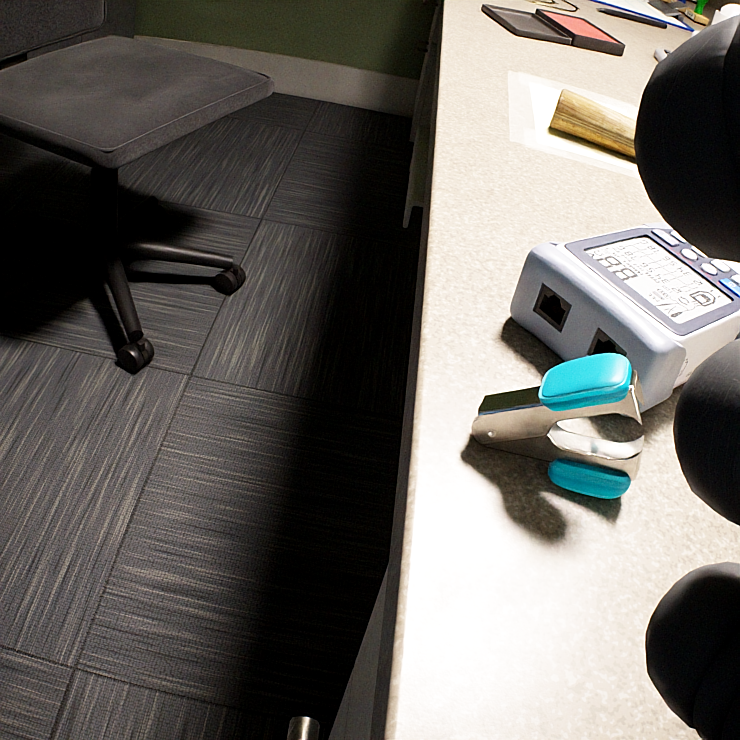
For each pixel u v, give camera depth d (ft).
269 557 3.516
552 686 0.619
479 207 1.307
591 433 0.894
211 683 2.948
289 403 4.361
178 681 2.921
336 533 3.705
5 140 6.338
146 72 4.028
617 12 3.375
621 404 0.738
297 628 3.245
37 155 6.187
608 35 2.673
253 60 7.972
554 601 0.693
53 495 3.517
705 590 0.246
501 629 0.659
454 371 0.938
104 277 4.964
